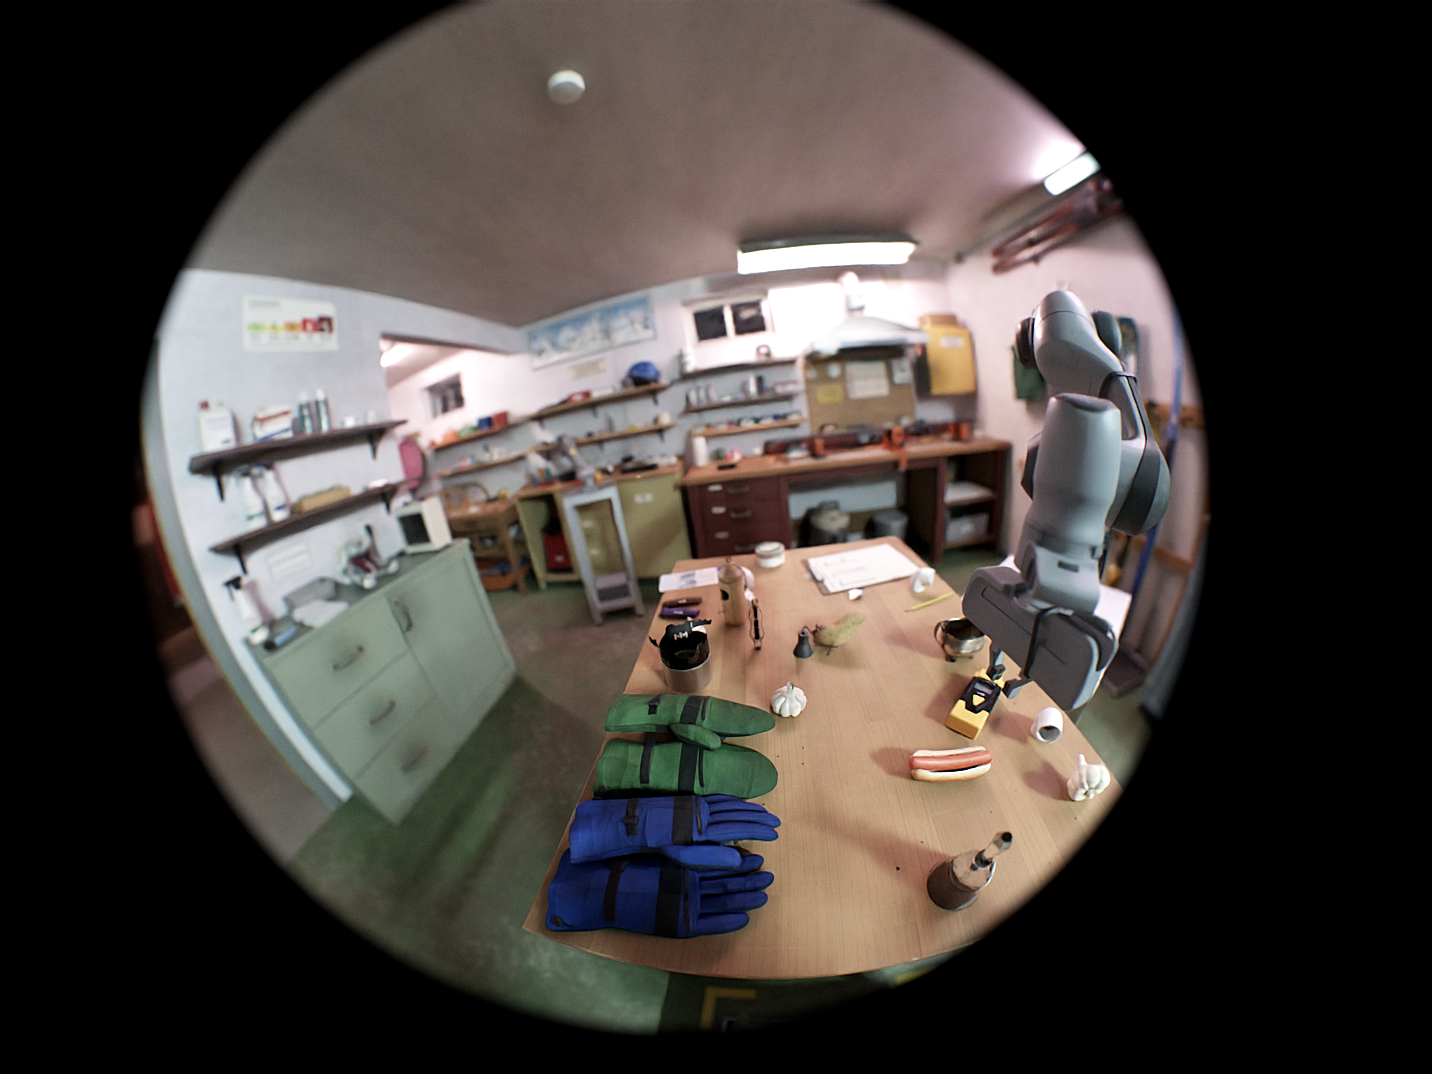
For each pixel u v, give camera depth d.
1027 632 0.220
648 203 1.299
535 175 0.929
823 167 1.035
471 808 0.891
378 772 0.757
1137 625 0.647
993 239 1.289
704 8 0.316
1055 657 0.177
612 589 2.245
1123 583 0.776
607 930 0.194
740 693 0.572
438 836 0.737
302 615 0.763
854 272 2.144
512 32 0.307
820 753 0.405
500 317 2.348
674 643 0.669
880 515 2.435
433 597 1.285
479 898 0.536
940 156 0.786
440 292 1.618
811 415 2.501
